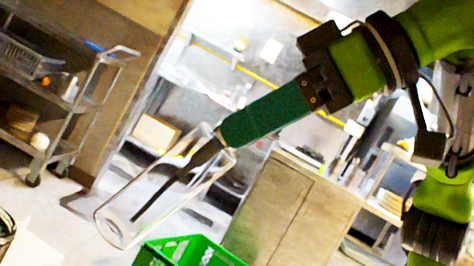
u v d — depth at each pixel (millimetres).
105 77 3353
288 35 5115
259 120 412
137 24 3312
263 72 5156
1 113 3247
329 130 5093
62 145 3283
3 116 3210
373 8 4183
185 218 3904
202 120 5232
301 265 2977
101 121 3373
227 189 4588
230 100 4599
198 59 5196
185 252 2865
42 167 2890
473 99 476
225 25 5155
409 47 399
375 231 6936
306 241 2966
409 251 672
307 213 2955
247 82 5174
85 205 3107
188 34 4977
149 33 3310
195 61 5199
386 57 405
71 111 2848
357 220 6945
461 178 549
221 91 5174
